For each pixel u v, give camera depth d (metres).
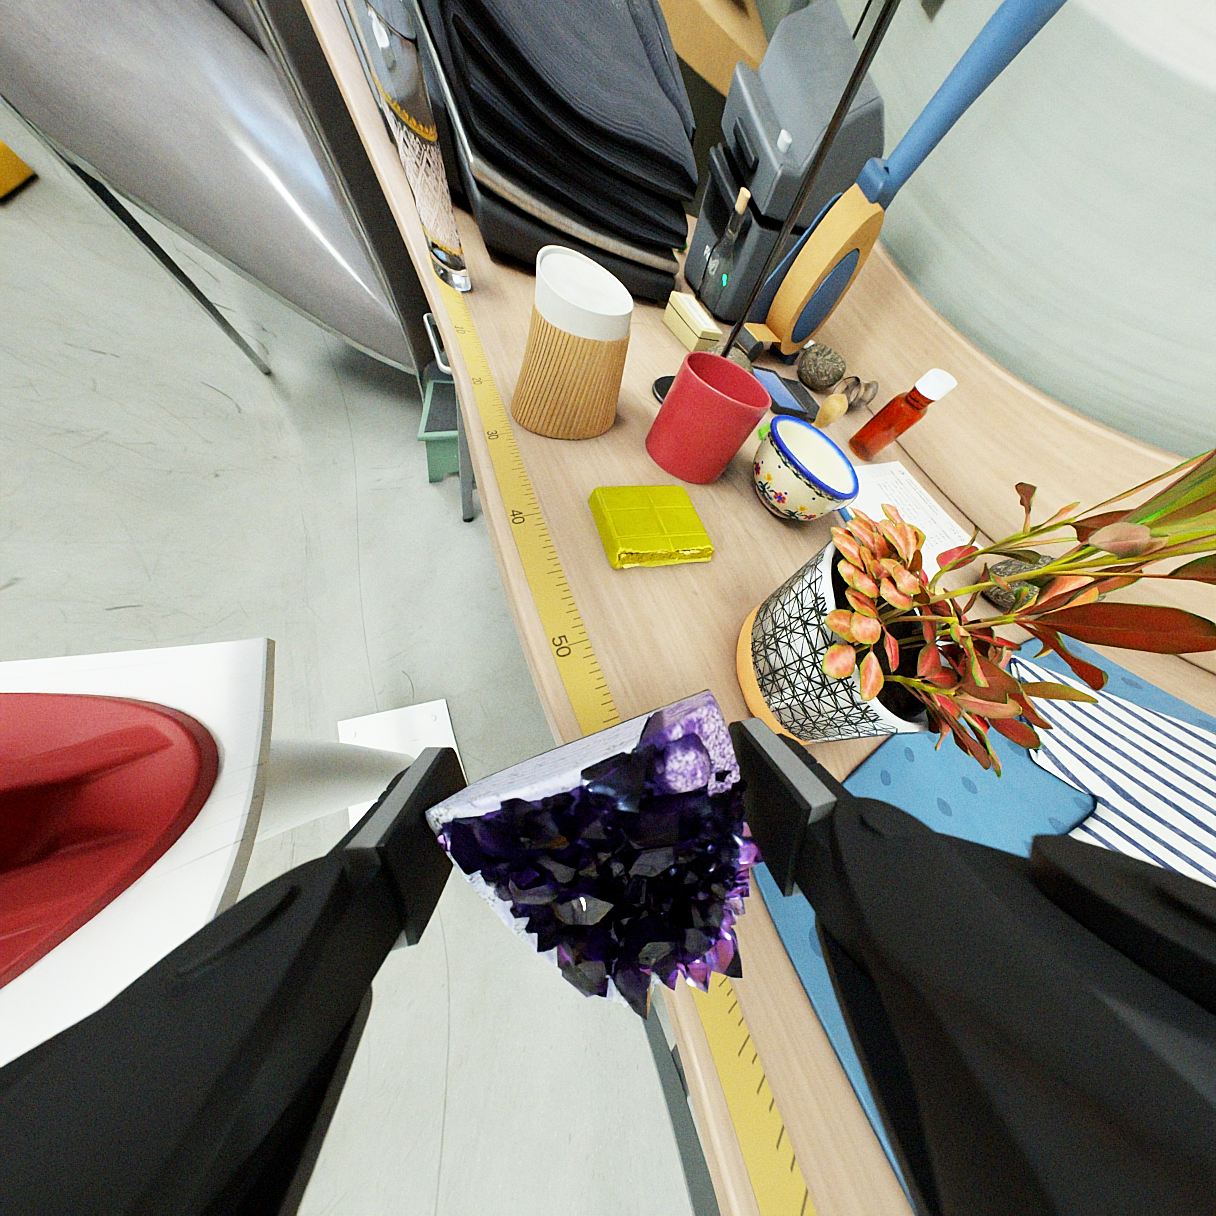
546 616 0.221
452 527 1.215
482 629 1.118
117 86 0.882
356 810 0.797
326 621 0.961
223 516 0.990
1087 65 0.457
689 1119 0.617
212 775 0.224
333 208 0.952
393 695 0.960
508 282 0.375
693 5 0.584
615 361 0.229
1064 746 0.311
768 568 0.292
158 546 0.922
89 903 0.200
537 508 0.248
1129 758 0.323
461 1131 0.701
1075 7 0.466
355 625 0.990
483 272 0.365
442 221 0.308
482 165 0.340
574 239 0.391
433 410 1.063
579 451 0.282
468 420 0.270
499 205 0.356
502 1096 0.722
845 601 0.172
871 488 0.440
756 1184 0.150
